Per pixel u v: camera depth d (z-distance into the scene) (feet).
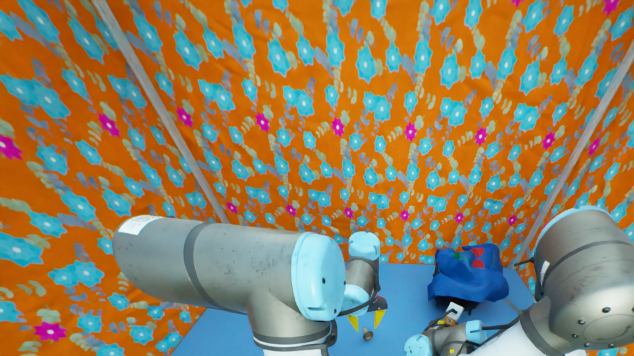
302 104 1.905
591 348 0.615
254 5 1.522
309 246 0.501
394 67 1.752
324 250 0.518
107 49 1.552
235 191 2.428
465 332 1.242
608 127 1.906
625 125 1.769
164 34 1.608
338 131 2.049
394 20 1.580
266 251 0.496
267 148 2.138
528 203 2.585
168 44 1.644
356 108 1.931
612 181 1.867
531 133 2.087
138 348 1.766
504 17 1.579
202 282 0.527
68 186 1.370
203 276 0.518
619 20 1.598
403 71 1.769
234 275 0.509
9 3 1.150
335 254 0.587
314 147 2.139
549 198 2.527
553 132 2.084
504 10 1.556
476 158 2.233
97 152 1.504
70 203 1.379
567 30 1.628
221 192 2.433
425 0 1.519
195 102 1.884
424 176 2.349
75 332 1.407
